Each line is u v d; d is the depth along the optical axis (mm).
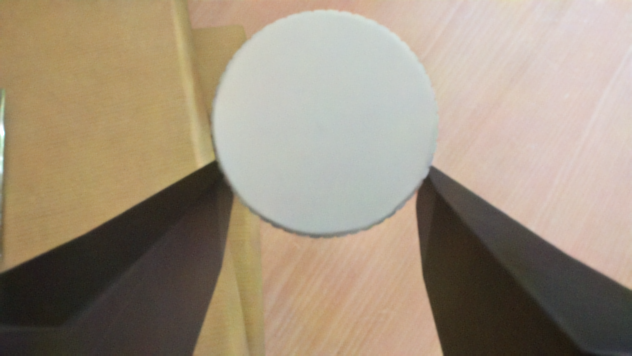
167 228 72
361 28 70
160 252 70
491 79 413
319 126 71
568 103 405
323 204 71
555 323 55
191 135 258
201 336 229
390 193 71
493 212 81
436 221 89
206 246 88
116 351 61
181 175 252
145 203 80
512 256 68
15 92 271
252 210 72
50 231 247
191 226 80
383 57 70
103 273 60
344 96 71
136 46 275
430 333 366
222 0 444
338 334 369
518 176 392
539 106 406
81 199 251
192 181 89
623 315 56
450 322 84
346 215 71
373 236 386
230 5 443
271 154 71
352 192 71
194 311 86
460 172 395
